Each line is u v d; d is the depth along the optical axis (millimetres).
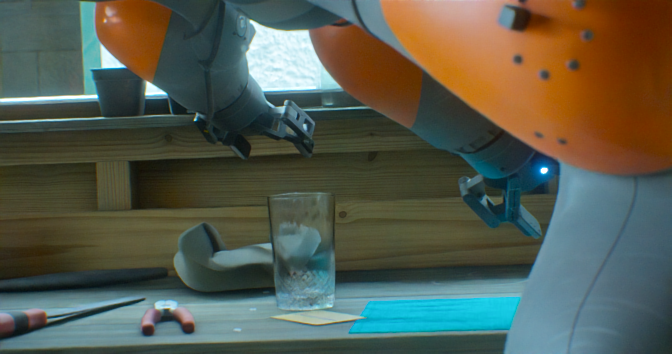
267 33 4024
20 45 7365
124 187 2213
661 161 938
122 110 2165
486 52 914
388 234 2181
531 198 2169
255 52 4028
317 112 2120
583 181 1031
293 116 2018
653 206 999
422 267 2181
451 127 1492
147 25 1827
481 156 1545
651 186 1005
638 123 894
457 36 930
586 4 878
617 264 974
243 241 2191
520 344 984
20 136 2217
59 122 2137
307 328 1677
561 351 950
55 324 1782
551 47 886
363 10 1020
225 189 2277
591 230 1007
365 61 1423
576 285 974
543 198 2168
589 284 969
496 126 1512
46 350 1620
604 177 1021
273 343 1608
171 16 1829
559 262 1003
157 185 2282
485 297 1860
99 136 2211
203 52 1835
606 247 990
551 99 897
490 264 2176
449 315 1722
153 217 2195
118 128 2136
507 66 906
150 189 2283
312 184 2271
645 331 933
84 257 2203
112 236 2199
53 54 7360
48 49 7363
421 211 2177
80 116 2244
